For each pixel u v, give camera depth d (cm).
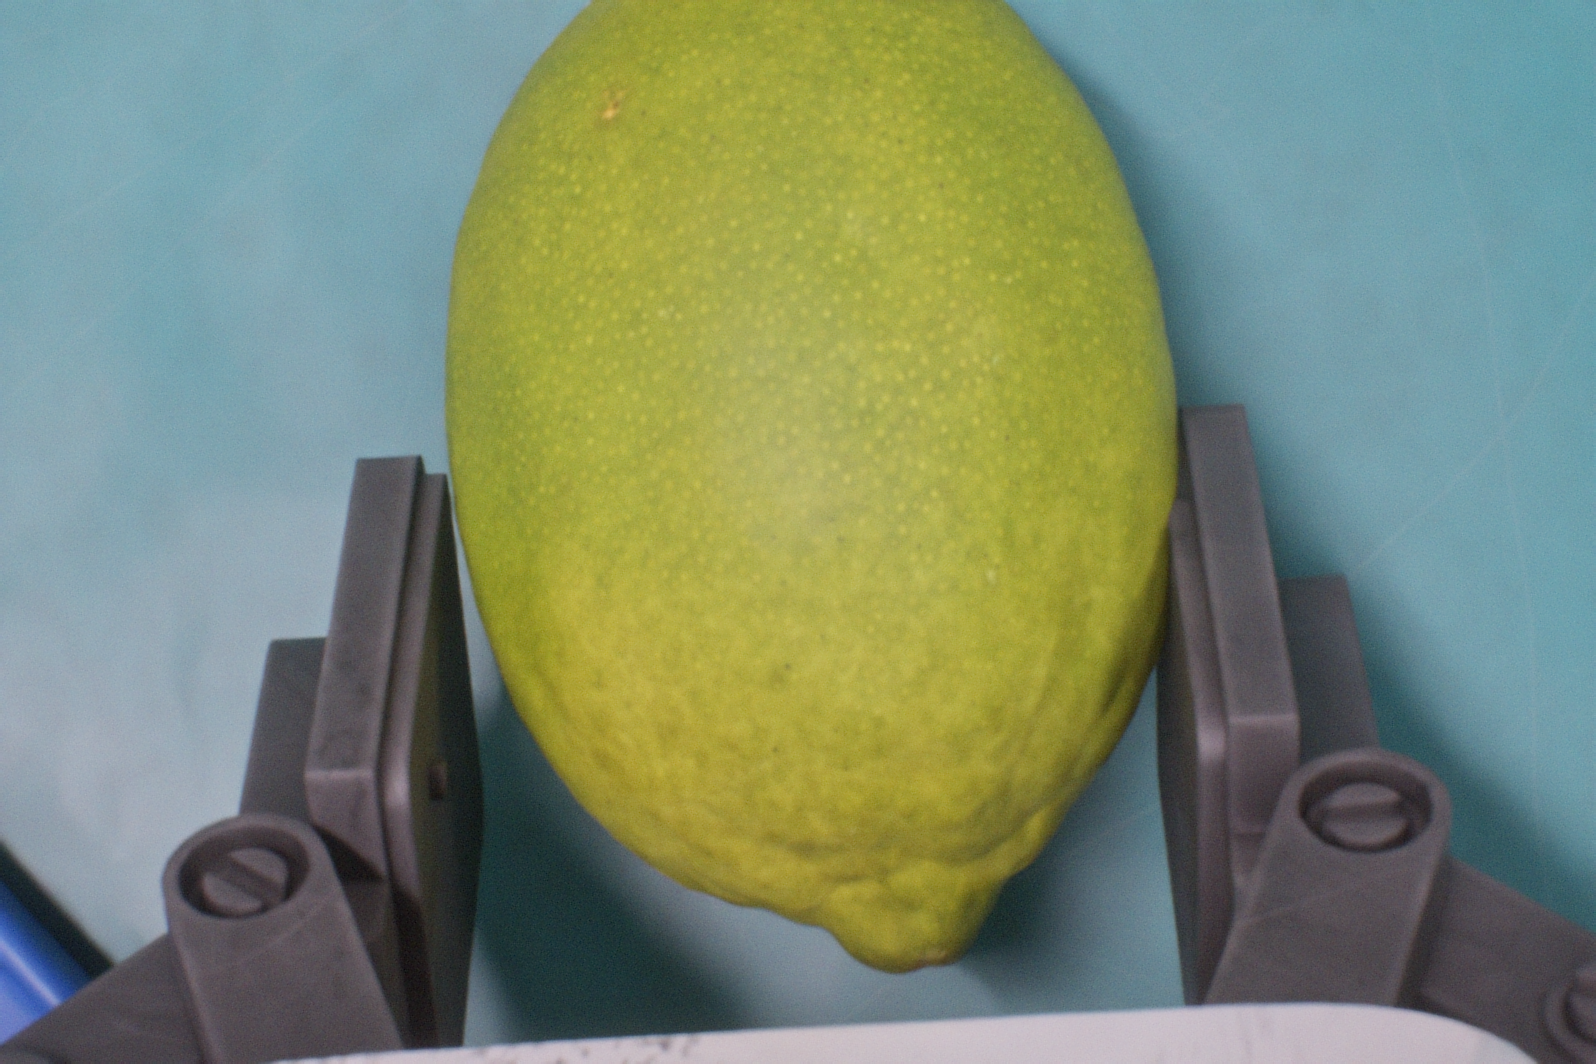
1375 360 31.6
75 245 32.7
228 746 32.0
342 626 27.3
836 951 31.4
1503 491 31.4
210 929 25.0
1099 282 27.3
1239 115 31.9
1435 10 31.9
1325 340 31.6
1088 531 27.0
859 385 26.3
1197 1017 22.7
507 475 27.4
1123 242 27.7
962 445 26.4
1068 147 27.7
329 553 32.2
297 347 32.4
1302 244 31.7
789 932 31.4
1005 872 28.3
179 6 32.9
